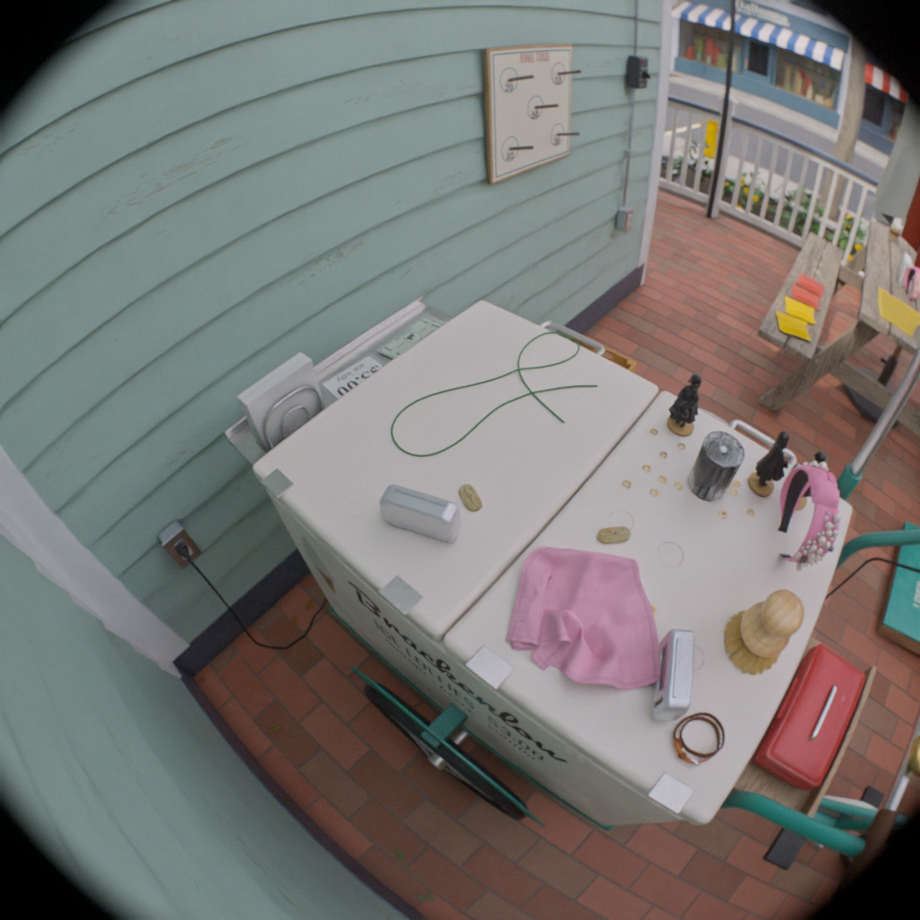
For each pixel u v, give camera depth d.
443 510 0.700
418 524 0.727
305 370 0.924
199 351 1.011
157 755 0.712
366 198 1.138
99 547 1.002
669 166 3.464
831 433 2.022
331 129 0.940
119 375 0.868
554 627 0.619
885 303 1.453
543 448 0.843
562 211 1.796
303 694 1.450
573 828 1.158
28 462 0.756
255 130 0.817
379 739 1.362
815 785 0.461
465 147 1.278
